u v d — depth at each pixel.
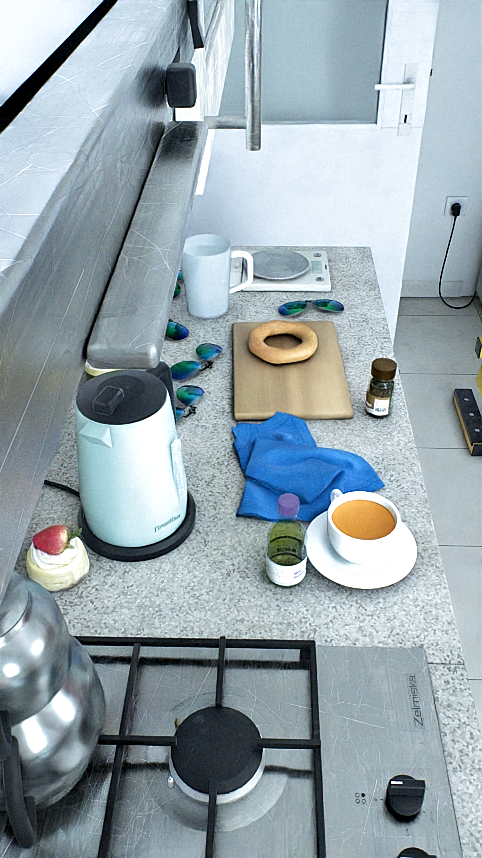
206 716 0.818
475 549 2.238
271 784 0.779
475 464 2.534
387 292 2.886
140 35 0.316
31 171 0.192
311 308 1.557
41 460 0.166
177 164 0.310
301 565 0.965
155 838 0.740
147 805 0.766
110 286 0.229
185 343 1.456
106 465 0.947
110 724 0.835
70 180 0.190
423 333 3.188
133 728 0.831
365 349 1.433
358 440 1.222
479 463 2.538
